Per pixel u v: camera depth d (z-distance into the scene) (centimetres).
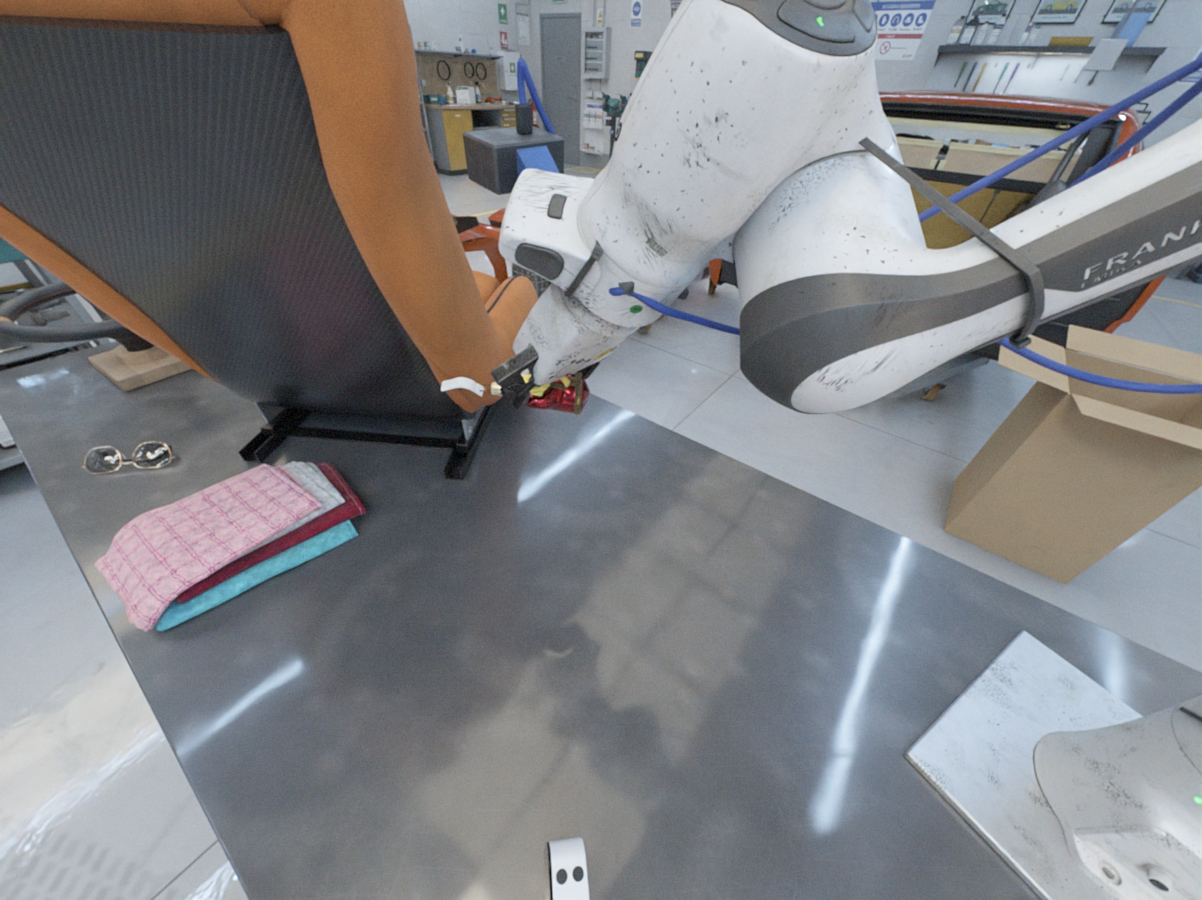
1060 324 196.5
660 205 22.2
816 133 19.8
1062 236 16.9
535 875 40.4
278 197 41.1
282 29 30.1
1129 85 441.3
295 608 59.1
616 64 728.1
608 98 733.3
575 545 68.9
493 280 100.4
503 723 49.7
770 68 16.7
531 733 49.1
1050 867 41.4
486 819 43.3
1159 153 15.7
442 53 686.7
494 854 41.4
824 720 51.3
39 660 126.3
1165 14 415.4
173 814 101.9
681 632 58.8
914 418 238.5
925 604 63.5
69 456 79.4
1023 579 161.4
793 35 16.2
